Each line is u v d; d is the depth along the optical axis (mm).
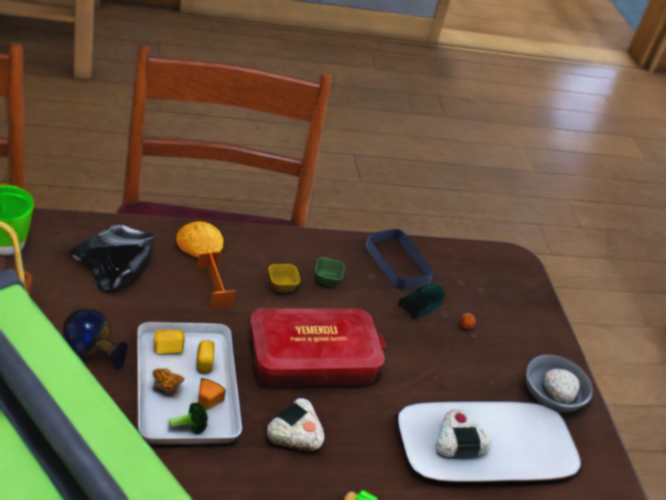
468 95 3684
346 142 3241
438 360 1434
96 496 453
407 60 3806
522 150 3445
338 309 1403
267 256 1538
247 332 1396
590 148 3561
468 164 3295
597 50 4265
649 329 2797
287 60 3601
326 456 1250
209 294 1442
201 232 1495
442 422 1307
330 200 2963
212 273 1456
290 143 3165
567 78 3981
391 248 1622
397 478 1247
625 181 3427
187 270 1473
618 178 3433
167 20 3647
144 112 1915
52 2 3106
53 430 475
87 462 463
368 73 3654
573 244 3053
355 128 3324
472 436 1272
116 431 516
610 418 1416
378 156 3215
